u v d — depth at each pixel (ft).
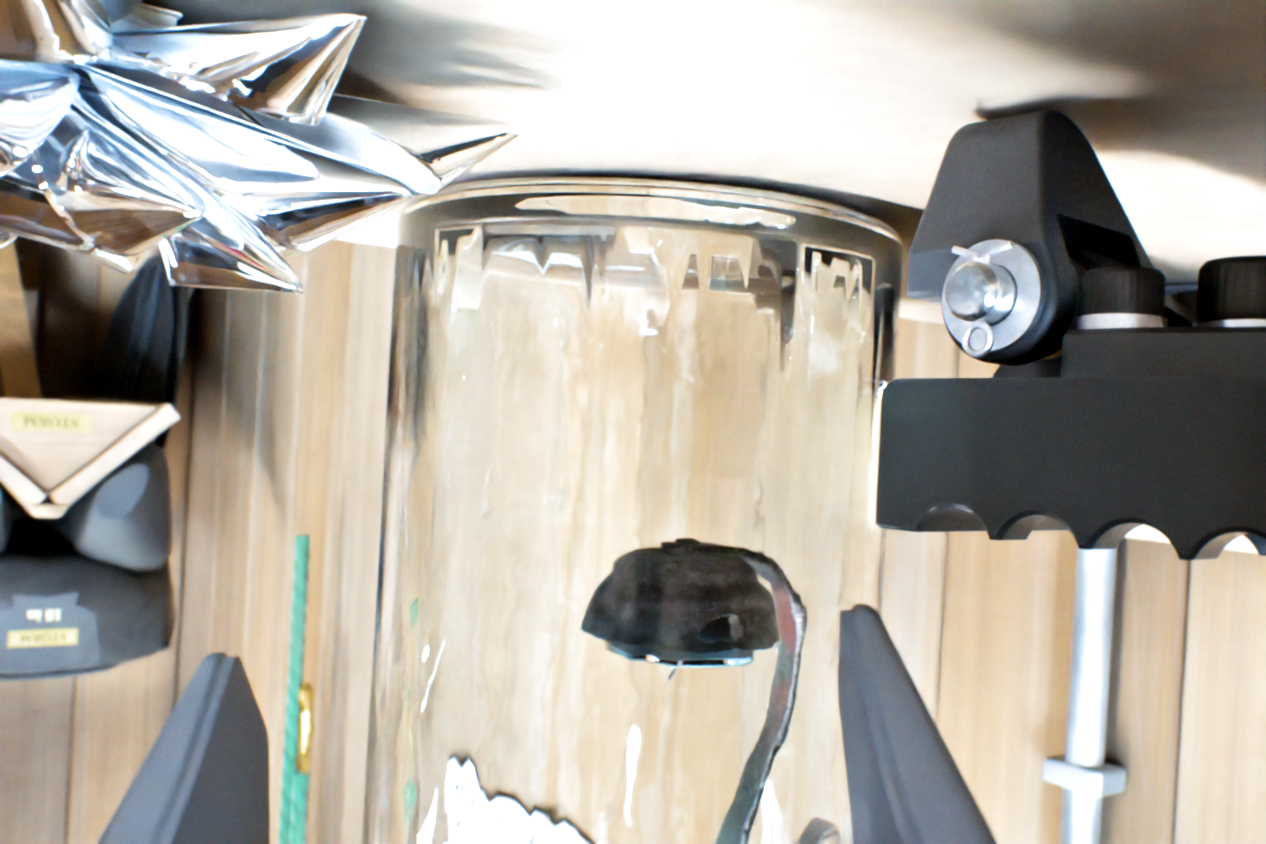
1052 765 1.977
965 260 0.563
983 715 2.185
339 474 4.564
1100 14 0.471
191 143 0.485
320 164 0.495
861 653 0.343
